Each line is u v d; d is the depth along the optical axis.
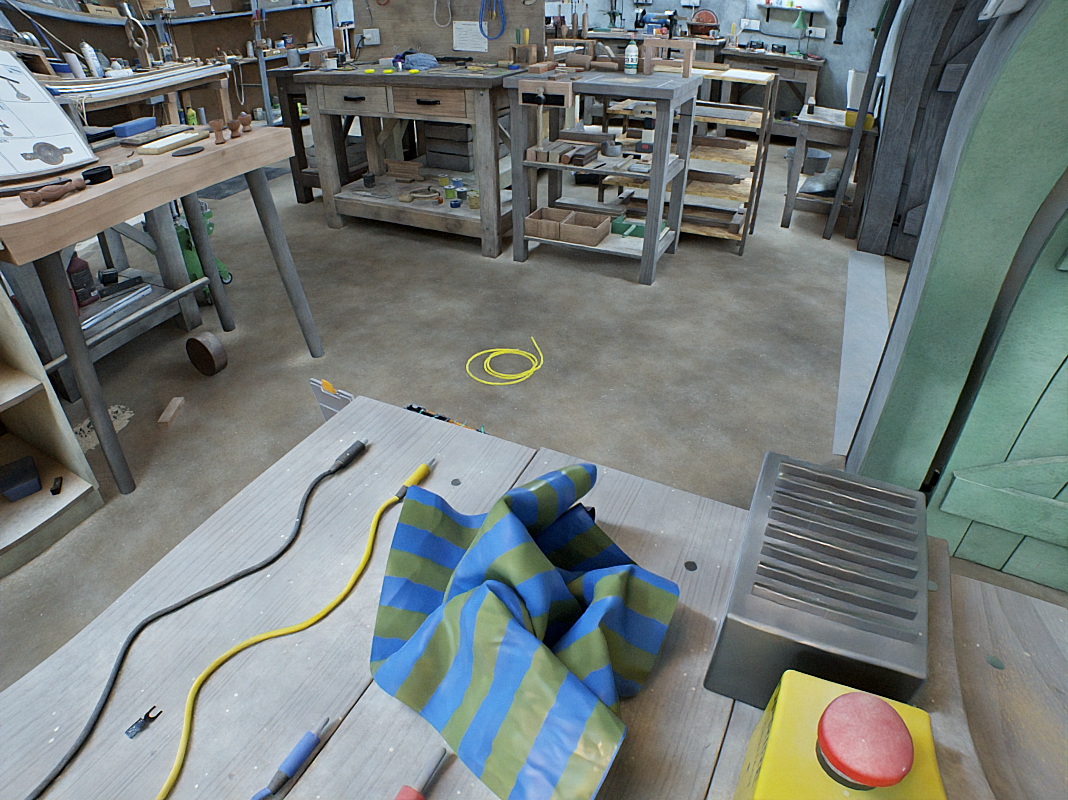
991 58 1.053
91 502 1.637
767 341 2.419
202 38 5.305
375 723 0.342
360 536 0.461
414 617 0.390
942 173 1.217
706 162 4.774
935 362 1.262
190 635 0.386
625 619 0.353
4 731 0.334
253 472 1.805
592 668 0.316
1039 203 1.025
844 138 3.123
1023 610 0.387
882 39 2.711
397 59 3.047
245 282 2.955
